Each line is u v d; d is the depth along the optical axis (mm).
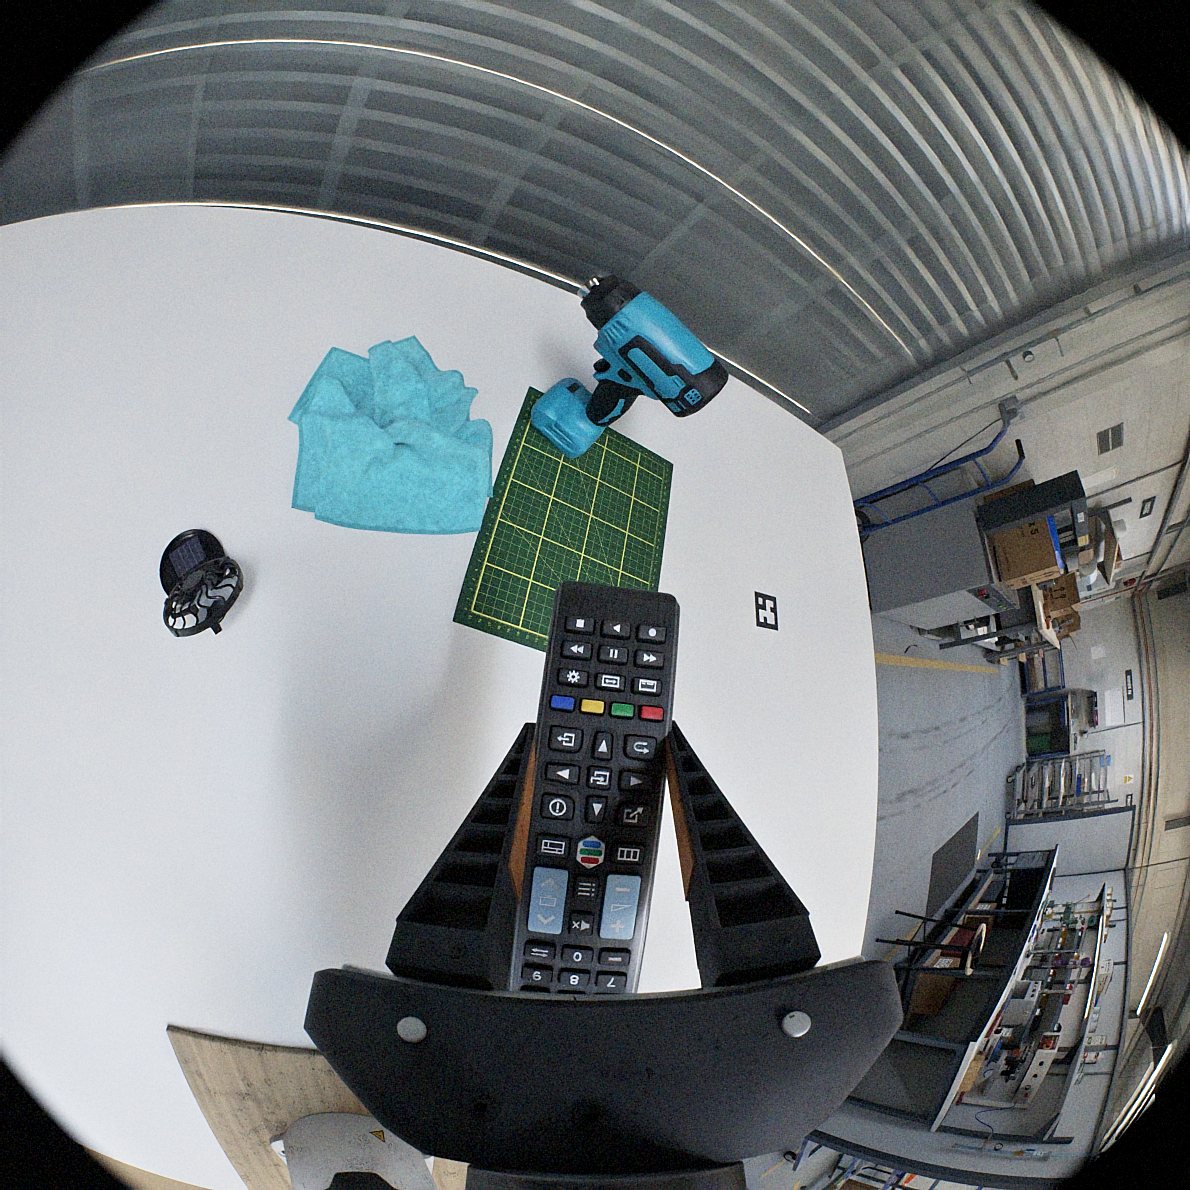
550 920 140
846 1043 50
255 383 363
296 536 370
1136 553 2476
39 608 205
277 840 303
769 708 633
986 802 3420
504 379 523
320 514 379
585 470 551
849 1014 56
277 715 331
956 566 1794
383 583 406
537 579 487
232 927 252
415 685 402
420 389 440
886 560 2147
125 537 273
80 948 140
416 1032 57
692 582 604
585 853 149
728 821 121
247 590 337
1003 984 1243
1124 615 4113
